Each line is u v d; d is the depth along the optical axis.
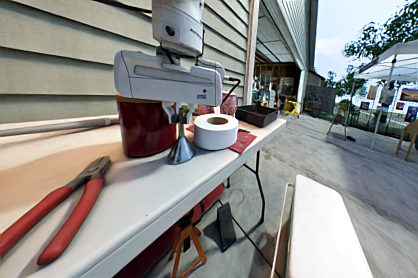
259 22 2.697
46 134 0.248
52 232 0.109
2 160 0.172
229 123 0.351
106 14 0.392
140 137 0.219
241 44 1.065
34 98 0.310
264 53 5.025
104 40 0.398
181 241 0.509
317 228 0.478
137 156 0.223
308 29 4.462
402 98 3.619
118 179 0.175
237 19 0.975
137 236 0.128
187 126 0.417
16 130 0.201
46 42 0.310
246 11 1.064
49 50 0.314
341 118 5.092
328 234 0.461
